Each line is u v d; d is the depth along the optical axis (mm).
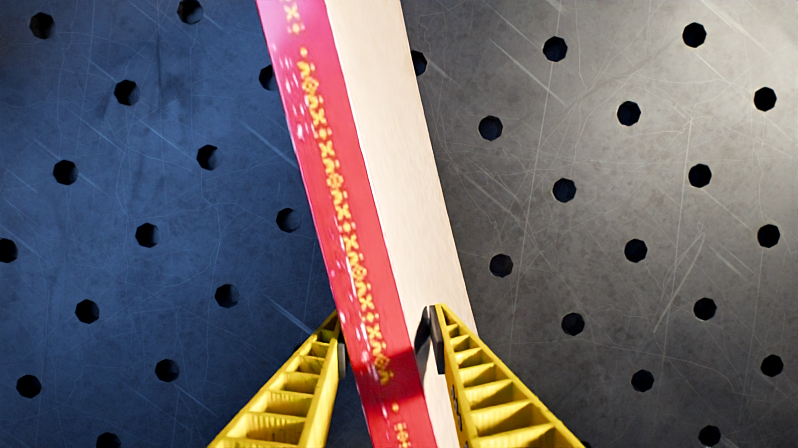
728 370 303
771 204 294
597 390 301
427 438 153
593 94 285
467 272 292
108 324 288
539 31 281
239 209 284
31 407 291
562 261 293
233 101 279
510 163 287
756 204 294
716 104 288
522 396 116
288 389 131
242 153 282
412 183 210
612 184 290
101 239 283
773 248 297
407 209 189
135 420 294
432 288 203
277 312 291
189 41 275
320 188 145
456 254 285
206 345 291
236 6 274
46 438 293
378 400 152
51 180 280
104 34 273
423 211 220
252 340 292
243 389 294
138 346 290
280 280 289
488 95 283
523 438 100
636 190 291
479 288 293
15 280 284
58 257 284
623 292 296
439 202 268
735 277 298
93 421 293
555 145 287
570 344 298
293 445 99
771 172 293
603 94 285
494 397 120
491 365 131
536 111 285
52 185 280
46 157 278
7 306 285
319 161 145
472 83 282
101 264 285
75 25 272
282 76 142
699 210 293
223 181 283
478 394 119
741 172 292
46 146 278
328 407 129
